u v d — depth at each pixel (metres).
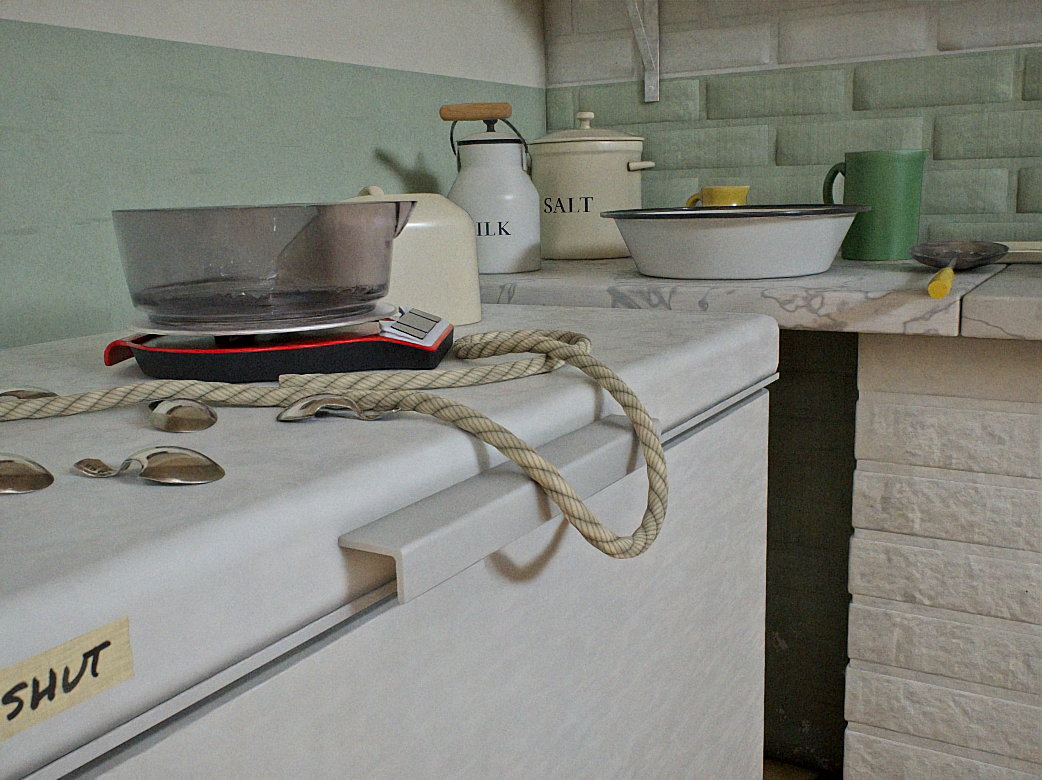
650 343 0.790
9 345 0.970
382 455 0.482
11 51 0.951
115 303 1.067
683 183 1.678
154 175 1.097
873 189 1.358
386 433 0.523
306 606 0.422
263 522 0.404
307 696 0.436
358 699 0.466
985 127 1.439
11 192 0.961
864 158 1.359
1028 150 1.417
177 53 1.110
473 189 1.334
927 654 1.092
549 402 0.599
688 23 1.629
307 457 0.480
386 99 1.415
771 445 1.682
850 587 1.122
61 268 1.011
